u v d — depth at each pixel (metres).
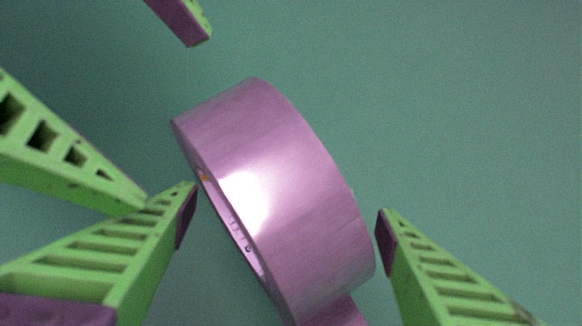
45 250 0.102
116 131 0.293
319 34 0.380
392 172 0.322
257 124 0.141
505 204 0.329
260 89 0.152
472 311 0.106
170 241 0.129
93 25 0.334
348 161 0.319
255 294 0.258
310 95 0.343
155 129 0.300
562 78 0.417
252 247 0.144
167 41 0.341
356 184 0.311
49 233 0.252
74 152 0.104
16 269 0.095
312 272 0.139
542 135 0.373
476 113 0.370
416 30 0.409
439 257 0.129
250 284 0.260
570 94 0.408
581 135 0.383
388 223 0.148
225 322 0.247
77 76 0.308
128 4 0.352
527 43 0.433
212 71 0.335
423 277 0.116
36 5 0.332
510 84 0.398
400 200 0.311
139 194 0.115
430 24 0.418
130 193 0.113
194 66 0.334
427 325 0.104
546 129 0.378
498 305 0.108
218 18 0.364
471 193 0.327
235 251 0.268
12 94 0.093
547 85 0.408
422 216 0.308
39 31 0.321
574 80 0.419
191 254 0.262
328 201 0.137
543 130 0.377
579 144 0.377
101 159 0.108
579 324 0.292
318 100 0.342
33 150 0.094
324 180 0.137
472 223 0.314
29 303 0.085
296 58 0.360
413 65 0.384
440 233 0.305
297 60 0.359
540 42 0.439
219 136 0.140
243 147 0.137
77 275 0.095
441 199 0.319
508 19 0.447
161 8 0.154
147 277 0.108
